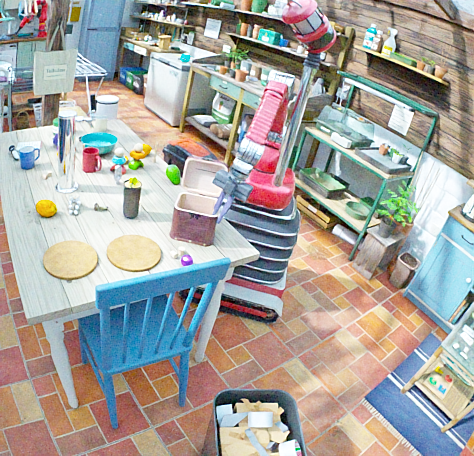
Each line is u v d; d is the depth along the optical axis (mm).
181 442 1387
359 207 2954
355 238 3005
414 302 2542
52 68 1953
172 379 1660
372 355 2042
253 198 1725
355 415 1656
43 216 1259
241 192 1203
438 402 1612
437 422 1637
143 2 5360
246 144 1128
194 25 4733
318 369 1888
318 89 3241
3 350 1495
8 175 1436
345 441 1516
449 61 2209
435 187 2605
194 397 1603
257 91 3174
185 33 4953
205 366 1770
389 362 2008
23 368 1458
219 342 1922
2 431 1151
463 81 2166
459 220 2101
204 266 979
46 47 1932
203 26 4573
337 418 1630
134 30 5788
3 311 1688
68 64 2010
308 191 3068
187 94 4102
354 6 2732
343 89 3052
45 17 4533
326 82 3246
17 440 1147
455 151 2388
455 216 2122
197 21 4655
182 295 2116
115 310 1376
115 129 2098
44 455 1141
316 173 3279
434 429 1595
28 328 1658
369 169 2531
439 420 1650
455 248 2173
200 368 1753
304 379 1816
